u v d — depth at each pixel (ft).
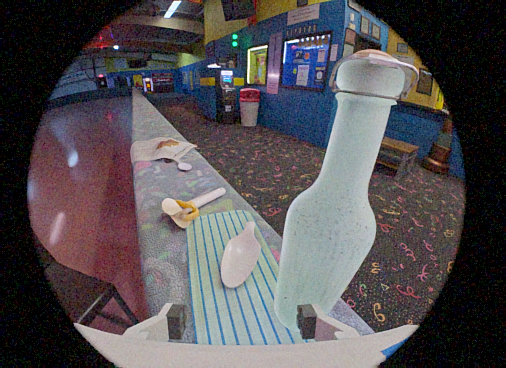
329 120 11.102
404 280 3.872
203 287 0.753
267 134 14.690
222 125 17.183
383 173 8.979
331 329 0.339
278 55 13.281
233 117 17.681
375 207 6.414
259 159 10.058
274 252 0.935
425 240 4.948
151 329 0.332
